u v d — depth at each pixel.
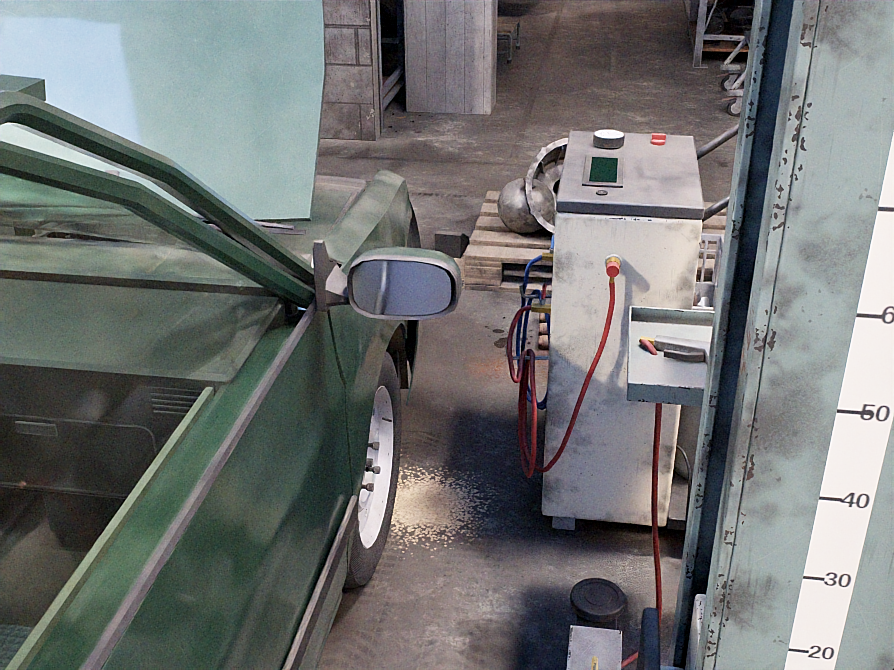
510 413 3.199
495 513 2.765
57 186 1.213
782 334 0.942
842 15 0.809
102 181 1.274
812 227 0.891
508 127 5.813
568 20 8.361
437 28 5.842
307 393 1.712
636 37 7.806
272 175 1.970
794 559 1.056
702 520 1.424
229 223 1.576
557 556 2.611
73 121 1.213
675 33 7.922
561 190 2.262
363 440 2.093
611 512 2.572
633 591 2.498
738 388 1.018
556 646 2.341
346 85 5.482
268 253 1.708
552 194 4.009
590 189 2.267
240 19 2.031
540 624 2.402
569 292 2.311
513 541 2.663
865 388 0.953
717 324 1.243
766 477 1.015
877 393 0.954
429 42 5.886
